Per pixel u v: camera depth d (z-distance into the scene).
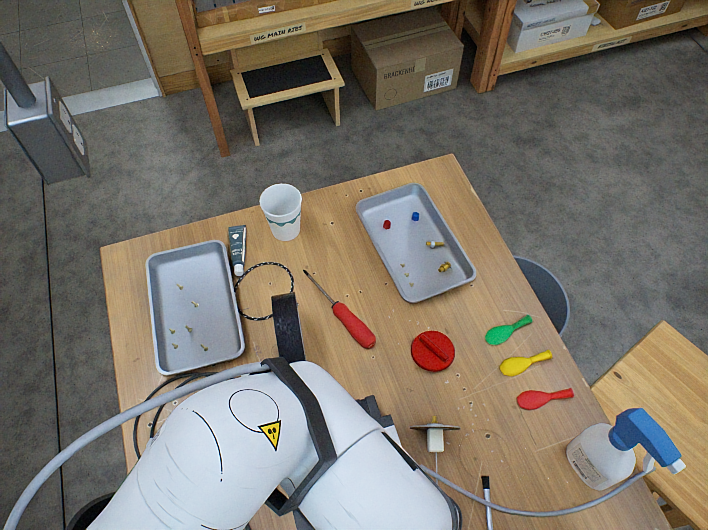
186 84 2.560
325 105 2.530
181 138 2.430
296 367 0.414
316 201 1.151
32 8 2.929
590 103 2.523
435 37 2.418
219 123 2.215
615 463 0.769
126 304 1.029
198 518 0.316
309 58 2.335
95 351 1.910
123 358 0.973
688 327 1.938
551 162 2.340
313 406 0.373
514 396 0.932
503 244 1.091
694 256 2.090
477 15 2.640
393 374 0.954
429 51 2.369
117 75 2.648
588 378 1.845
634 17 2.554
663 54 2.695
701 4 2.670
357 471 0.367
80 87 2.607
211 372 0.947
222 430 0.318
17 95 0.650
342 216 1.130
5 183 2.305
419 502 0.364
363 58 2.438
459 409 0.921
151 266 1.048
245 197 2.256
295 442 0.350
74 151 0.709
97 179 2.312
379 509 0.356
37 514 1.640
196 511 0.314
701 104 2.513
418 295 1.031
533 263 1.647
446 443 0.892
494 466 0.873
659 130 2.431
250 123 2.304
